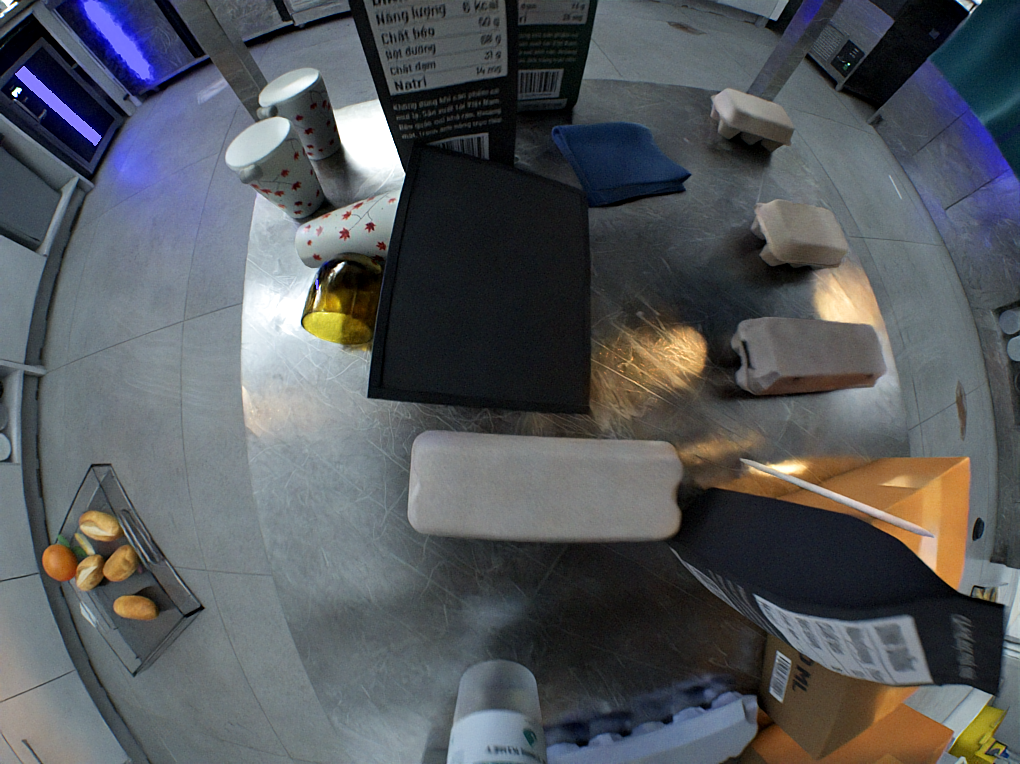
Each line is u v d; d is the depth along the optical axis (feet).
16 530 1.298
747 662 1.013
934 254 2.326
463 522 0.915
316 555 1.129
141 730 1.307
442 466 0.944
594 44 2.737
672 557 1.127
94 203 2.473
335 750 1.513
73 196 2.320
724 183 1.432
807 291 1.326
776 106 1.309
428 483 0.935
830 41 2.337
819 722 0.558
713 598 1.087
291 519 1.154
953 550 0.604
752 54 2.893
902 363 2.067
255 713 1.552
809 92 2.778
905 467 0.907
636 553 1.133
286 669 1.669
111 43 1.563
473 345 1.078
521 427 1.221
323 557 1.128
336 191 1.413
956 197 1.888
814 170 2.441
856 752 0.440
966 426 1.936
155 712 1.419
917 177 2.428
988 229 1.583
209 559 1.814
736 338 1.214
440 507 0.922
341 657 1.045
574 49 1.108
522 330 1.147
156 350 2.095
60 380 2.050
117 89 2.330
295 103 1.049
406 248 1.032
